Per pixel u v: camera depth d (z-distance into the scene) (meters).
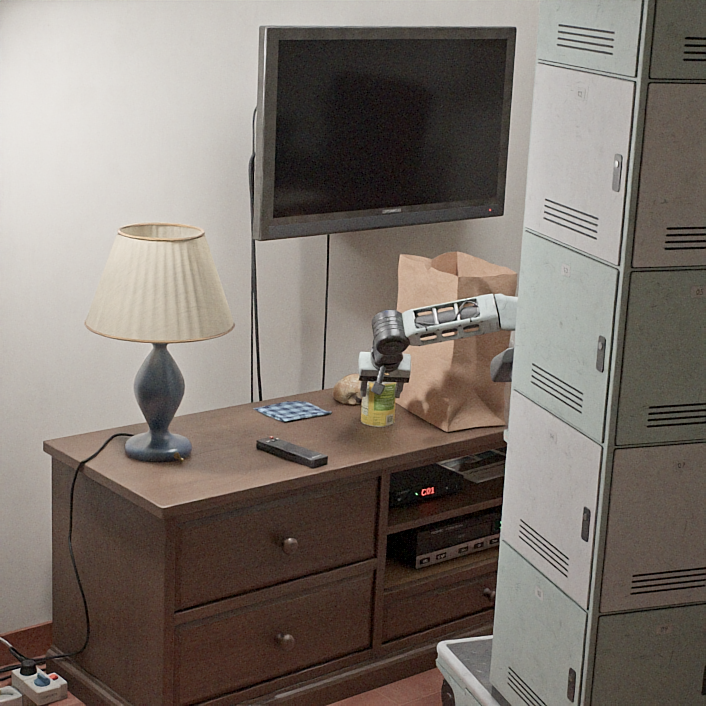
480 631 3.586
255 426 3.416
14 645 3.430
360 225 3.628
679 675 2.718
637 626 2.659
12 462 3.334
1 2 3.077
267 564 3.139
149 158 3.378
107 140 3.301
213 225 3.527
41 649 3.479
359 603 3.333
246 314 3.646
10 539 3.375
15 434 3.323
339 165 3.547
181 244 3.034
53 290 3.301
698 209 2.484
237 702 3.171
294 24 3.543
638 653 2.674
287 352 3.752
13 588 3.409
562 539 2.706
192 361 3.577
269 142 3.407
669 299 2.509
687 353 2.548
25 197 3.209
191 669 3.074
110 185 3.331
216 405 3.651
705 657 2.727
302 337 3.771
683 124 2.434
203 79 3.420
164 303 3.012
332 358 3.849
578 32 2.567
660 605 2.664
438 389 3.450
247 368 3.685
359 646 3.365
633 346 2.509
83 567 3.231
